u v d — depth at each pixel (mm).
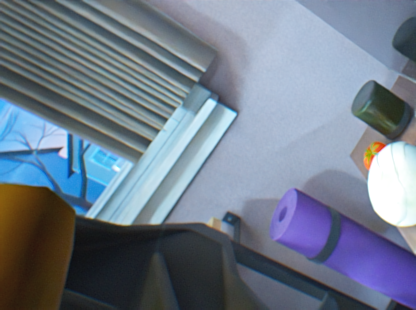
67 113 644
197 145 801
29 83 635
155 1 781
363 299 957
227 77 834
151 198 772
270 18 864
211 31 820
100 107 662
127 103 672
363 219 953
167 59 695
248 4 847
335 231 755
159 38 693
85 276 65
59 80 640
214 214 829
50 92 648
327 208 806
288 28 879
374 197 489
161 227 92
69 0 642
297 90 889
